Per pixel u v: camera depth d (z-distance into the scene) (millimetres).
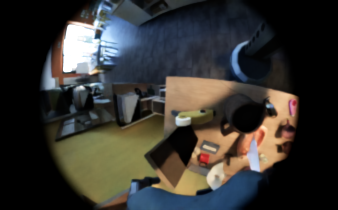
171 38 1263
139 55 1775
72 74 2884
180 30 1136
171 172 210
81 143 502
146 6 927
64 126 587
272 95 198
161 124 1108
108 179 311
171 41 1279
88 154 429
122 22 1992
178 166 242
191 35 1071
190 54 1169
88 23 2531
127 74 2179
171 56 1352
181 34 1150
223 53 905
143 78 1835
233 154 336
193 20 968
